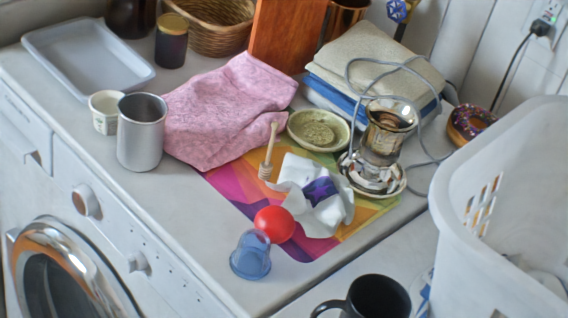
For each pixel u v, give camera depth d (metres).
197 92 1.315
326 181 1.186
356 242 1.174
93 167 1.207
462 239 0.827
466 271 0.872
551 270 1.176
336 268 1.156
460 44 1.555
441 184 0.887
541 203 1.140
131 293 1.301
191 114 1.265
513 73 1.493
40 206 1.429
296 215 1.188
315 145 1.302
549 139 1.087
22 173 1.433
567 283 1.166
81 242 1.320
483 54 1.524
